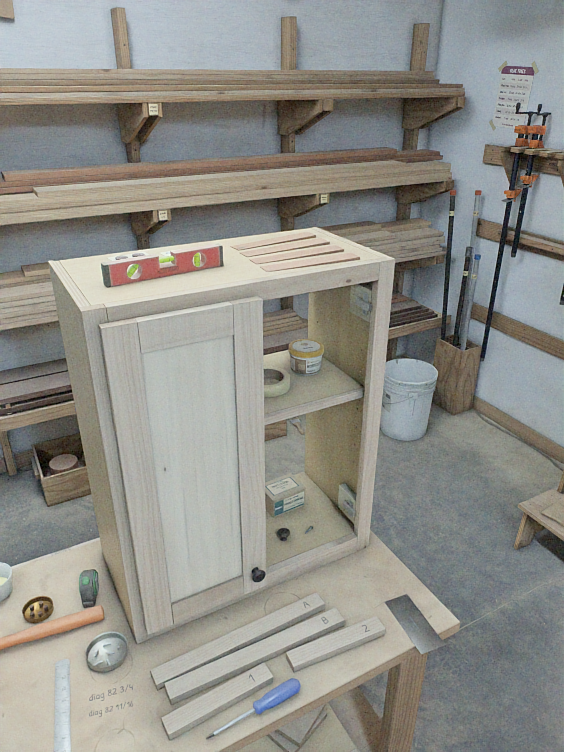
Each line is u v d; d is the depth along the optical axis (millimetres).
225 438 1128
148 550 1141
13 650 1245
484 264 3242
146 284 1020
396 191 3437
